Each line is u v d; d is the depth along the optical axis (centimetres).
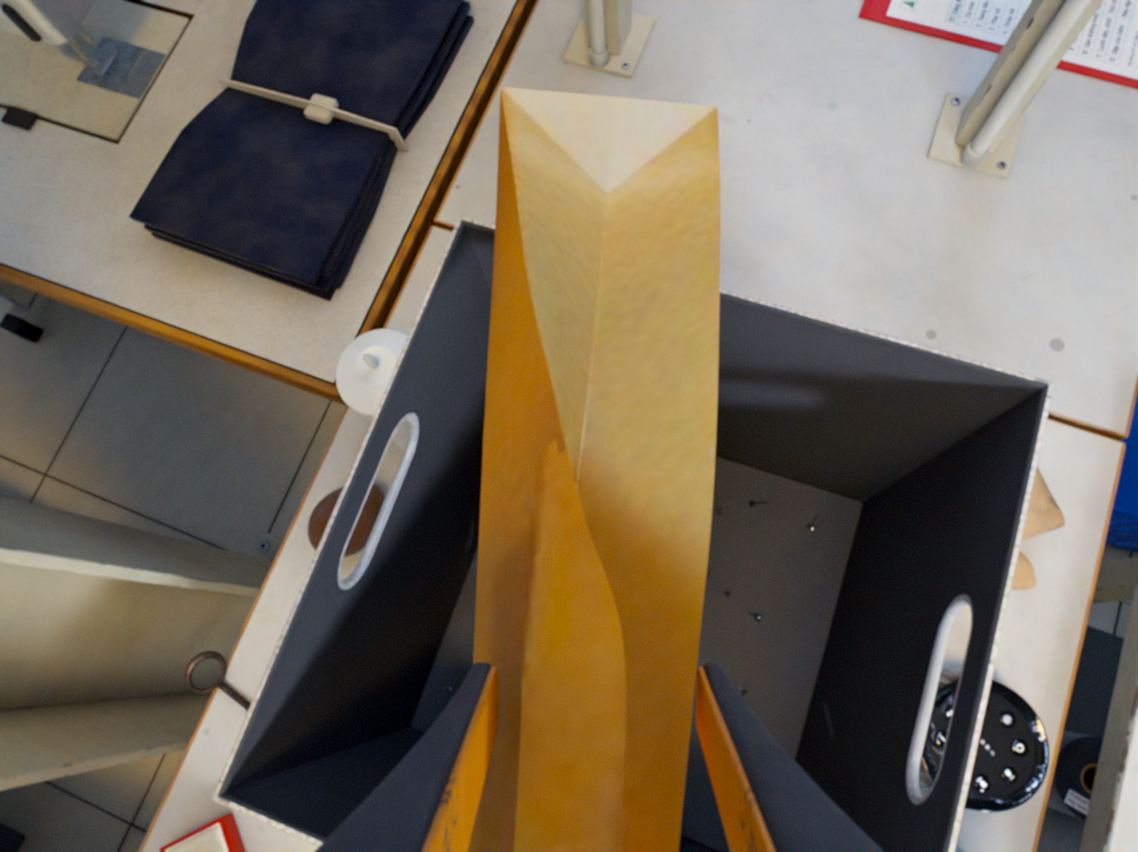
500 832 13.7
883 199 79.3
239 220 80.0
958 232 77.7
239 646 72.6
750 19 86.5
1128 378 72.3
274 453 157.6
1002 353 74.0
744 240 79.4
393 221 83.5
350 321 80.7
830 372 47.0
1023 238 76.9
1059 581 68.1
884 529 61.2
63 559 63.3
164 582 77.3
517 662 15.6
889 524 60.2
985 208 78.1
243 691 71.5
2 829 135.8
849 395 49.3
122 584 90.3
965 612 68.1
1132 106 79.8
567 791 13.1
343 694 50.1
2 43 94.9
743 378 52.7
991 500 41.8
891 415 50.0
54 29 79.7
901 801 40.9
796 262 78.3
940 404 45.9
